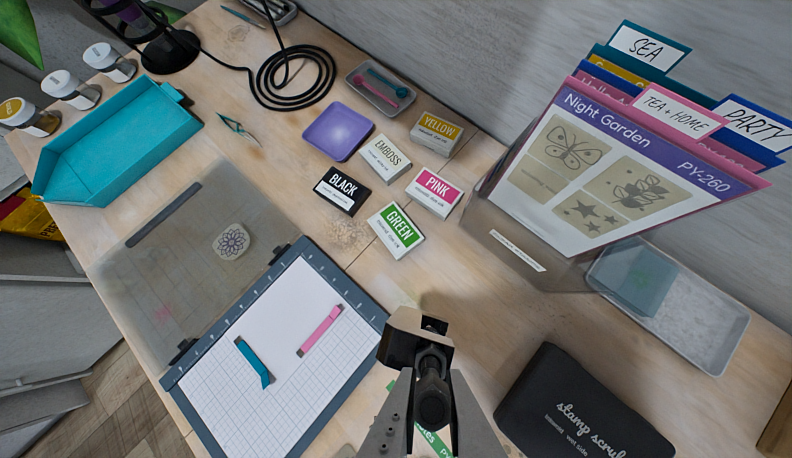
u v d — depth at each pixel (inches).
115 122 17.19
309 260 13.01
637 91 6.66
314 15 19.65
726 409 10.40
